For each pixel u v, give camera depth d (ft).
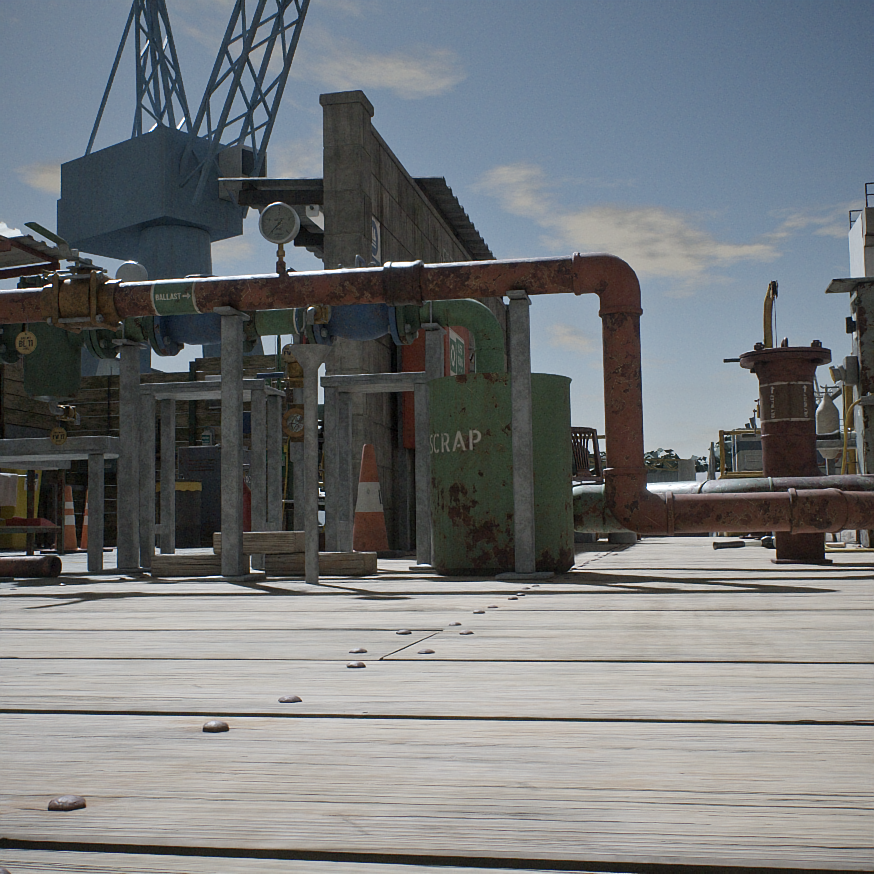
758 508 8.516
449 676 3.083
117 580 9.980
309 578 8.747
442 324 11.542
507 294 8.915
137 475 12.118
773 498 8.534
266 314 11.816
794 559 11.284
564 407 9.876
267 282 9.396
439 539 9.799
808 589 6.851
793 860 1.327
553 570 9.643
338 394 12.399
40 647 4.045
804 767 1.854
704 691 2.730
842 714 2.354
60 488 25.033
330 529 12.174
